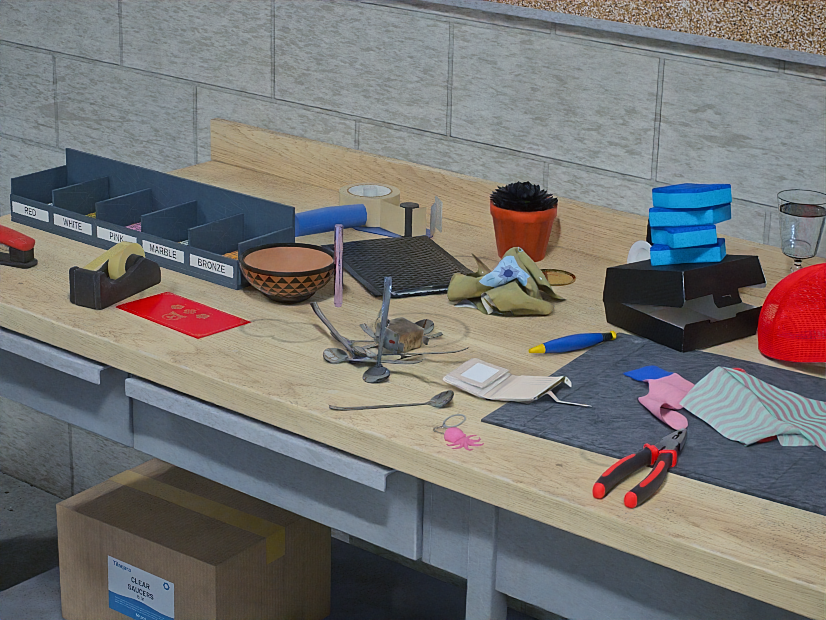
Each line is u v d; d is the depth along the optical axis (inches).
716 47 103.78
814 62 100.09
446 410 88.72
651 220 99.31
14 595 124.09
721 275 97.09
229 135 130.86
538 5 111.11
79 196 115.64
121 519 116.52
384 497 88.20
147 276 104.52
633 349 96.97
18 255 107.85
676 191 97.48
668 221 98.50
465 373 91.64
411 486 86.84
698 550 75.49
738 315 98.26
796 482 81.29
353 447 87.00
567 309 103.35
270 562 115.56
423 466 84.37
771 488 80.62
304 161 126.75
